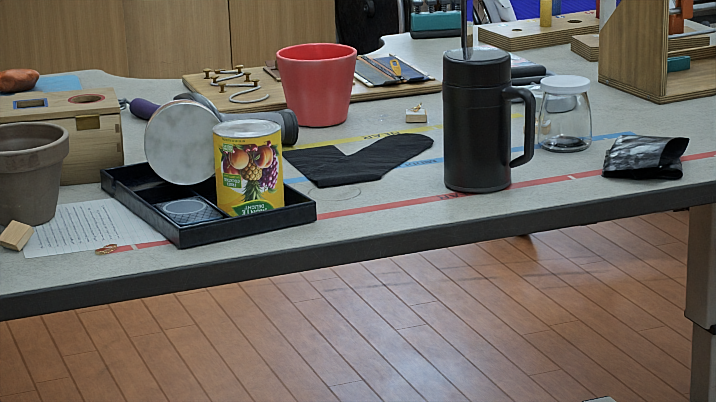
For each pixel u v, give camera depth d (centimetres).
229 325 337.9
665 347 320.4
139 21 472.9
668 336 325.6
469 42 201.3
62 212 180.2
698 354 245.2
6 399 306.2
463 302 346.3
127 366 319.3
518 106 218.1
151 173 190.1
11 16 446.4
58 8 450.7
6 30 447.1
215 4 480.0
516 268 365.0
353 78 211.8
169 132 177.8
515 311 340.6
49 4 449.4
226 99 220.9
